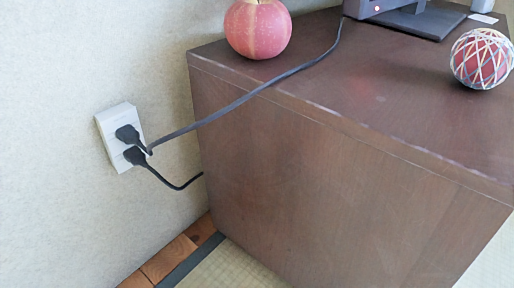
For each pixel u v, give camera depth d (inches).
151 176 18.26
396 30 21.13
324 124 10.99
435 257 10.61
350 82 12.70
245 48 12.89
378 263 12.67
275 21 12.48
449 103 11.90
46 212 13.10
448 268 10.46
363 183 11.18
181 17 16.18
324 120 10.89
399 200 10.50
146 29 14.56
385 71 14.15
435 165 9.00
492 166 8.52
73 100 12.54
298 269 17.16
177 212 21.65
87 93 13.00
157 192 19.17
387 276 12.70
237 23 12.39
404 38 19.53
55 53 11.29
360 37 18.59
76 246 15.04
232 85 13.29
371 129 9.88
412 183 9.87
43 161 12.26
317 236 14.44
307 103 11.04
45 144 12.11
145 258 20.13
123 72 14.28
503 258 23.05
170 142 18.79
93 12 12.01
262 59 13.83
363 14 14.27
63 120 12.44
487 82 12.40
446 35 21.26
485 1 31.88
